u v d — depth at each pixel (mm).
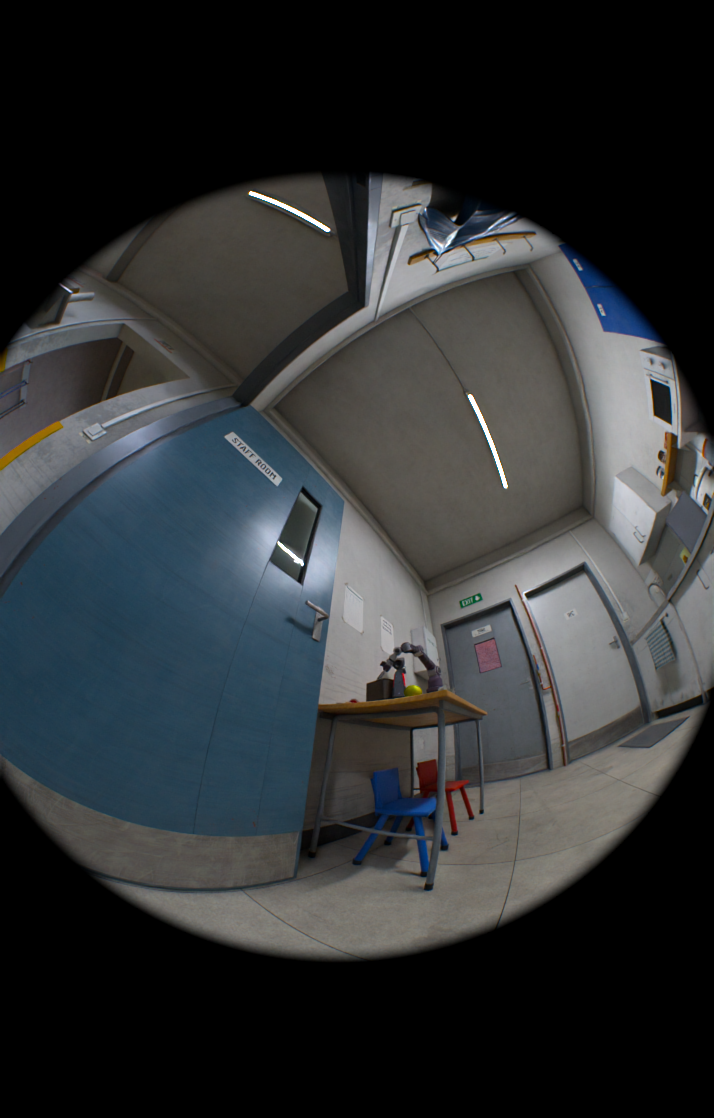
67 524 288
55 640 208
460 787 727
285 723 583
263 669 620
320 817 537
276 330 1275
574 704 1186
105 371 985
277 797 420
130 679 324
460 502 2414
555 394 1212
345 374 1591
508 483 2113
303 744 587
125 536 425
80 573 302
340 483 2310
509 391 1392
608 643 1189
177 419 719
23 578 167
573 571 1853
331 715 899
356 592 1646
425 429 1886
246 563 738
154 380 1470
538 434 1602
